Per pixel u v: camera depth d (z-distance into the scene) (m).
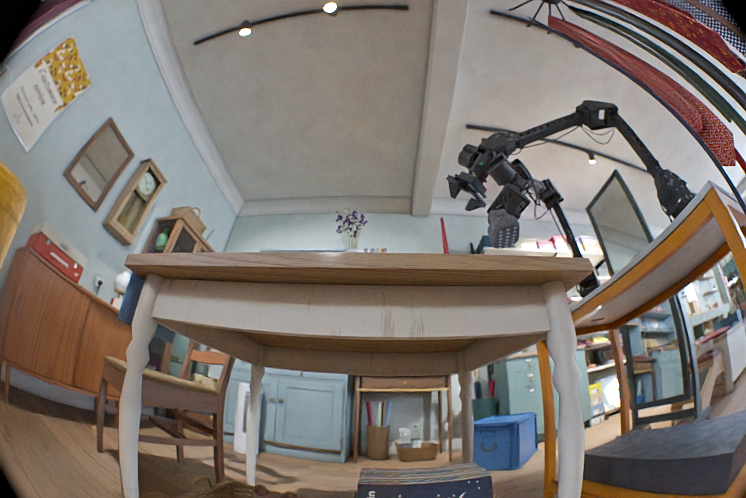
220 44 1.431
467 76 1.839
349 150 2.646
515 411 1.829
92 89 0.731
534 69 1.645
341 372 0.956
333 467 1.457
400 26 1.479
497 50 1.566
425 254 0.406
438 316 0.418
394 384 1.924
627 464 0.342
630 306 0.678
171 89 1.592
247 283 0.446
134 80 1.116
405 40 1.590
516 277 0.415
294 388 1.857
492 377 2.123
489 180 2.946
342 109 2.201
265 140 2.462
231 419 1.690
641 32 0.831
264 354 0.981
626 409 0.664
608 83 1.502
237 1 1.112
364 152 2.672
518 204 0.499
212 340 0.656
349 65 1.800
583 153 2.355
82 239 0.996
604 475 0.410
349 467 1.487
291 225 3.248
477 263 0.398
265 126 2.305
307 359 0.978
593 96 1.695
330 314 0.420
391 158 2.742
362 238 3.140
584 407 1.767
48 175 0.595
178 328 0.511
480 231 3.202
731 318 0.748
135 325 0.374
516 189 0.500
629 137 0.497
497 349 0.662
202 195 2.512
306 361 0.974
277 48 1.588
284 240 3.133
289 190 3.163
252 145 2.501
